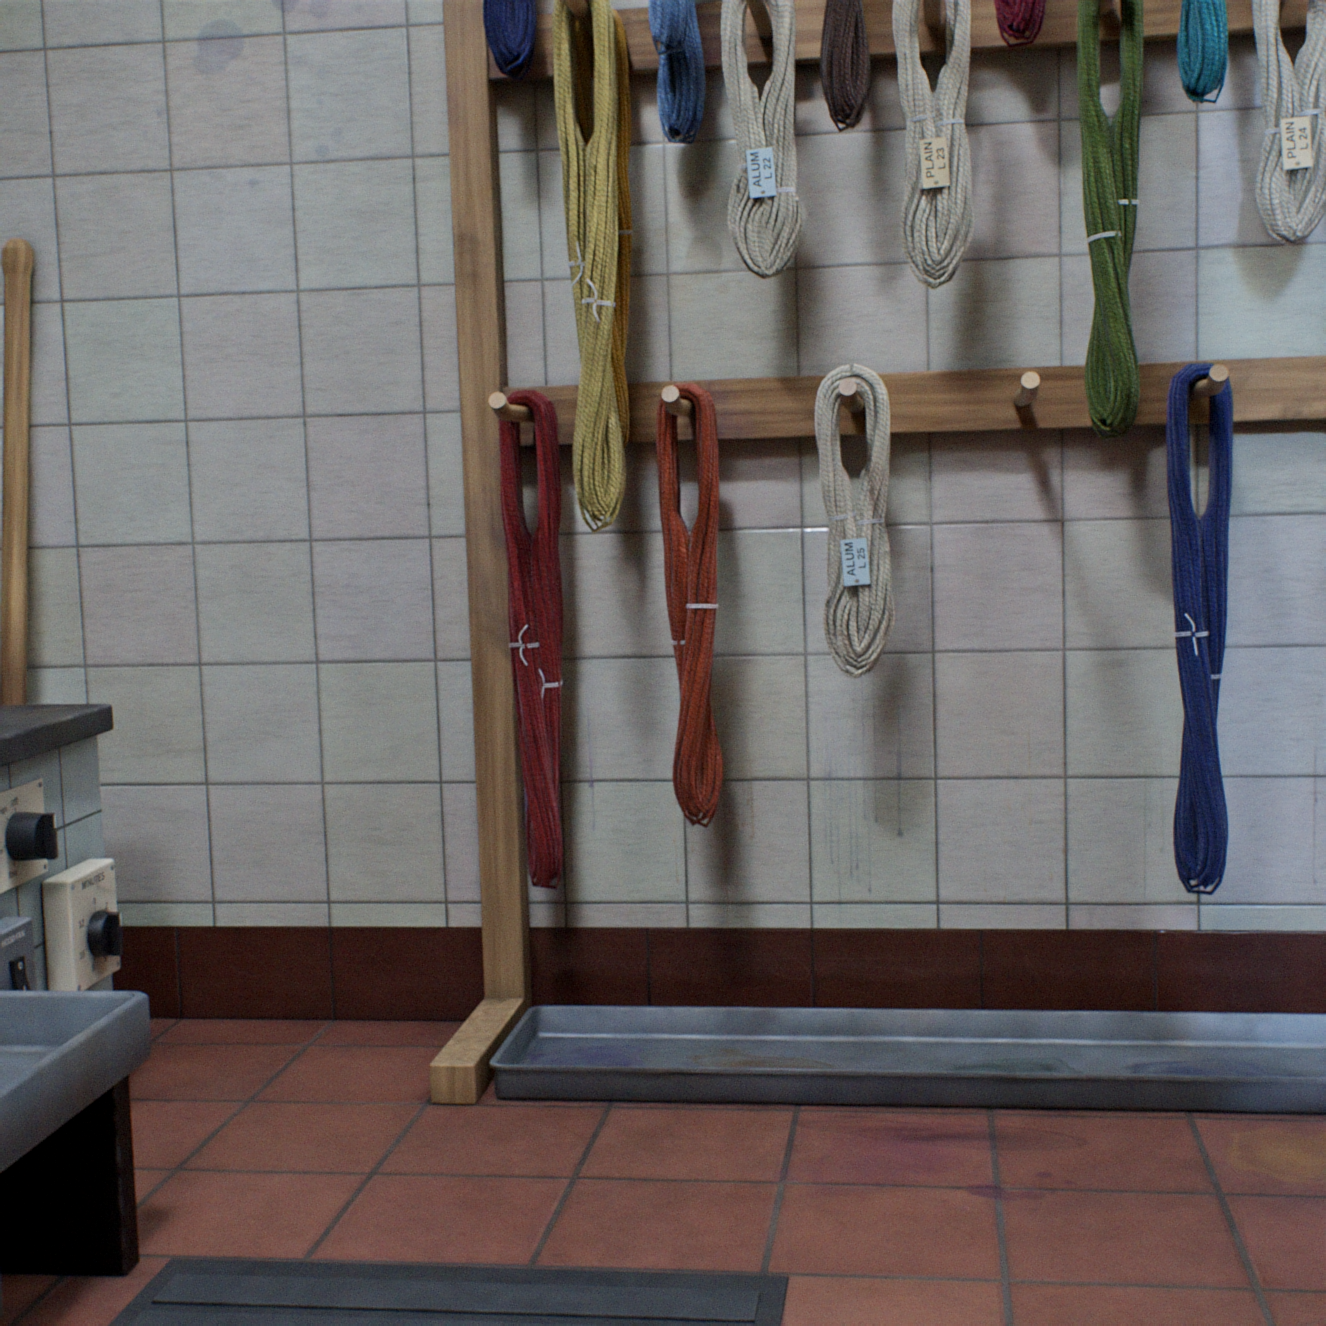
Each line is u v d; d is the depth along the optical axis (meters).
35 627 2.369
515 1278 1.589
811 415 2.164
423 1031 2.307
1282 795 2.175
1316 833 2.174
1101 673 2.189
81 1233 1.627
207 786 2.358
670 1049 2.192
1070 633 2.189
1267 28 1.946
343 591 2.307
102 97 2.285
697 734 2.091
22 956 1.800
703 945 2.290
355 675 2.316
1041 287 2.154
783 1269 1.597
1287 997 2.198
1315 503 2.136
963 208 2.010
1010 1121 1.933
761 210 2.038
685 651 2.094
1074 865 2.217
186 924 2.381
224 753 2.351
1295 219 1.965
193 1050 2.262
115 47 2.277
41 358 2.331
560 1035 2.252
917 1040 2.191
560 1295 1.547
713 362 2.215
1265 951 2.196
